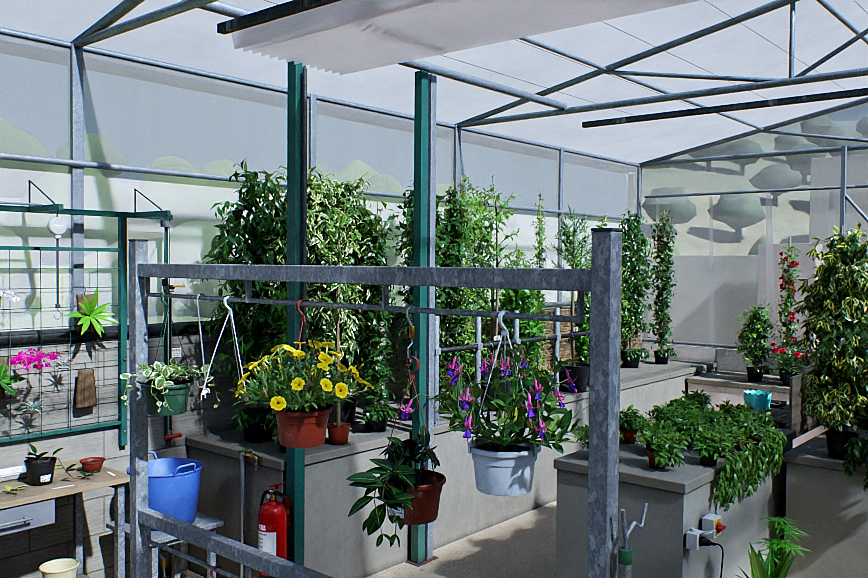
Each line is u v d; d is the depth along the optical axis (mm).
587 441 3996
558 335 6400
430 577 4781
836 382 4486
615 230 1398
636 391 7358
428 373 5026
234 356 4643
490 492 1526
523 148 7622
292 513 4229
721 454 3891
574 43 5389
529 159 7702
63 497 4290
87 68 4431
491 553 5185
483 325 6539
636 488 3840
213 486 4681
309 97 5615
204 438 4797
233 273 2094
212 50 4709
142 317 2414
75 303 4383
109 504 4487
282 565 1987
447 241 5787
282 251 4585
